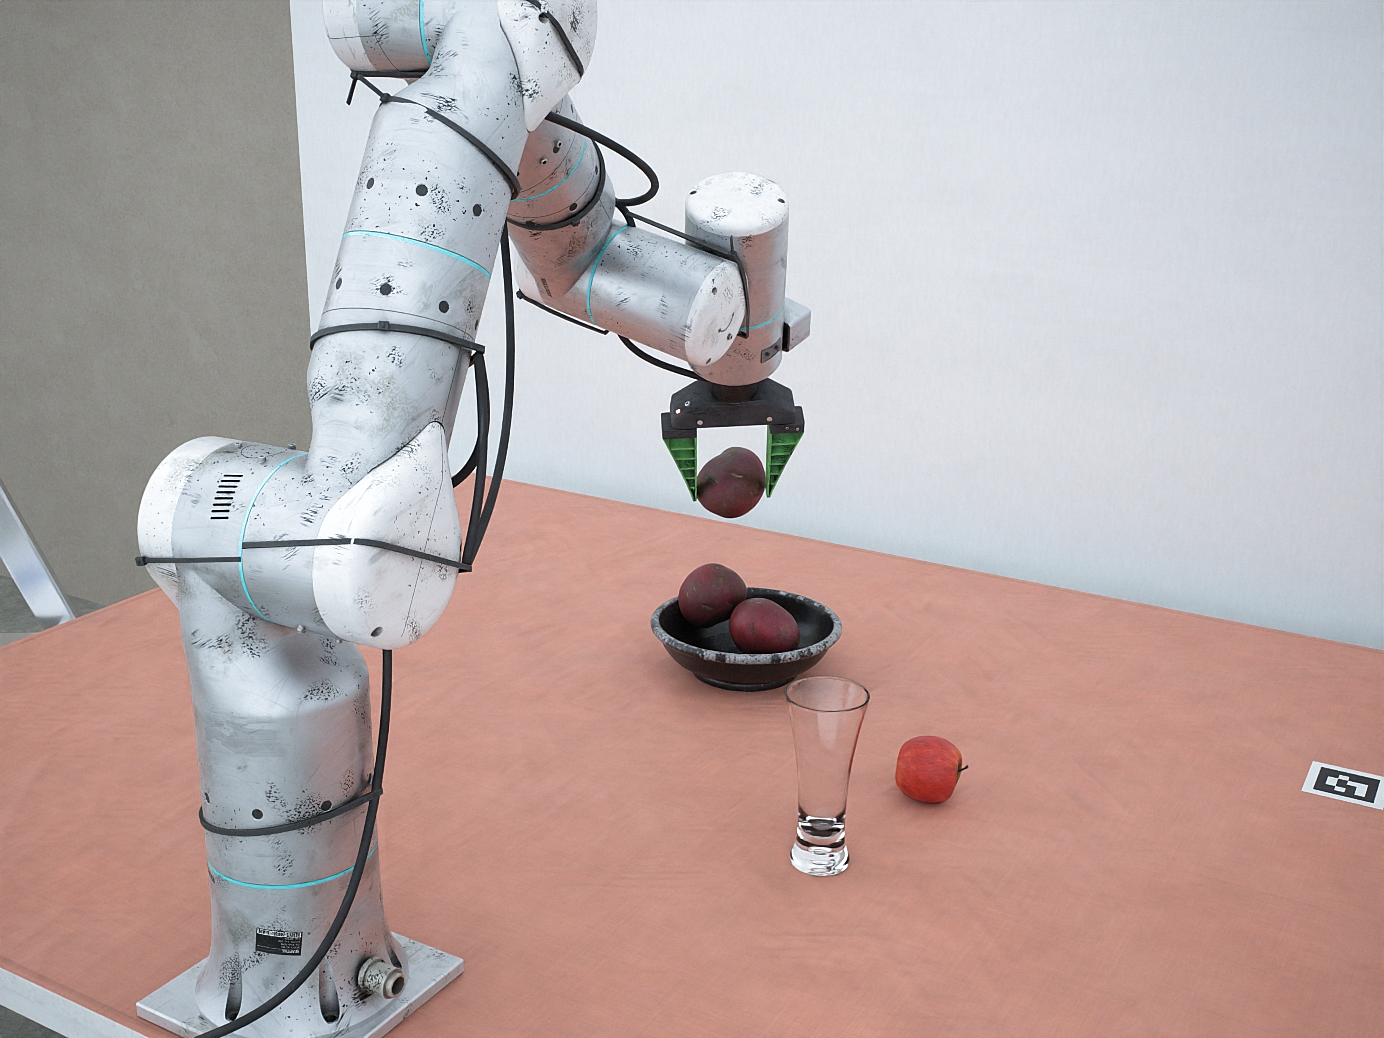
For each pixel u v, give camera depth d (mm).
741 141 2245
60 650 1820
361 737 1104
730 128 2249
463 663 1802
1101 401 2072
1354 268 1867
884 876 1370
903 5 2067
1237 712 1706
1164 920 1310
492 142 1035
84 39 3673
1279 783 1549
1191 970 1242
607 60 2325
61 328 4003
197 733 1087
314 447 1013
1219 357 1977
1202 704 1725
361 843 1094
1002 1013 1184
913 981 1222
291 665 1064
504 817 1460
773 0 2161
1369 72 1802
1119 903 1334
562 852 1401
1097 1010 1190
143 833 1421
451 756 1577
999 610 1989
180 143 3600
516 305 2537
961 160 2083
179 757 1566
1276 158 1879
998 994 1207
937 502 2238
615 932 1280
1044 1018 1179
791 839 1429
